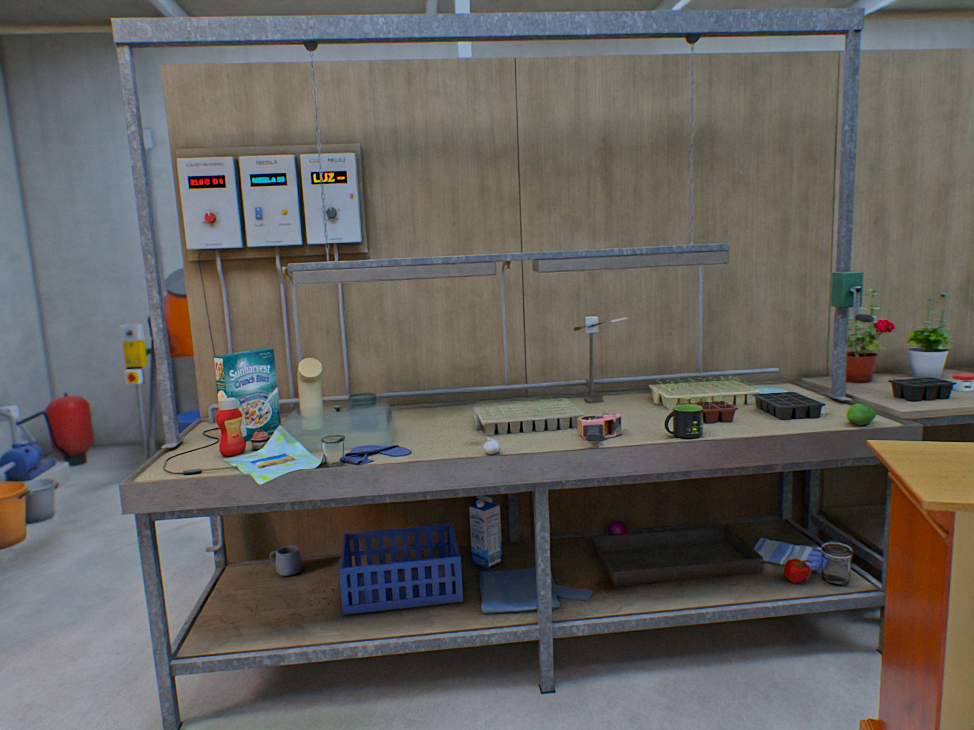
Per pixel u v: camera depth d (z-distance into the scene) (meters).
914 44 5.672
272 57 5.198
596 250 2.436
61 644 2.699
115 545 3.611
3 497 3.574
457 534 2.984
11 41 5.005
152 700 2.332
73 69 5.075
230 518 2.872
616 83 2.747
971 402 2.475
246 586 2.620
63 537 3.747
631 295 2.892
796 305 2.972
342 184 2.613
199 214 2.578
